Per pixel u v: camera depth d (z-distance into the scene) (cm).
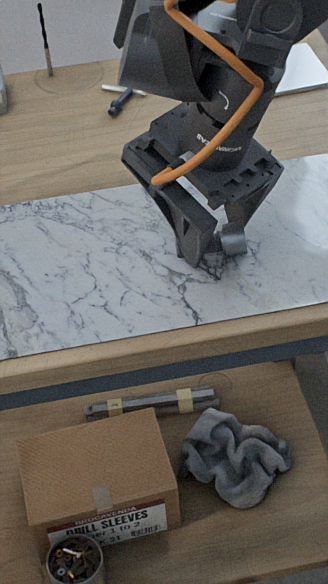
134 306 79.2
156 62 65.6
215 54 66.0
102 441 124.7
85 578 115.2
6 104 101.6
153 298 79.8
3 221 88.5
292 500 128.1
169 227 86.6
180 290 80.4
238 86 66.4
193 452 131.3
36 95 104.7
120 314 78.6
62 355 75.8
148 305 79.2
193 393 139.2
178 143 75.1
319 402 171.8
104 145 97.0
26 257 84.5
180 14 62.2
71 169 94.2
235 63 62.8
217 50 62.1
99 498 118.2
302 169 92.0
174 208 74.9
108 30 131.2
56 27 129.4
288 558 121.8
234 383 143.8
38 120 101.0
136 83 66.9
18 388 76.0
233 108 68.2
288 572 121.5
